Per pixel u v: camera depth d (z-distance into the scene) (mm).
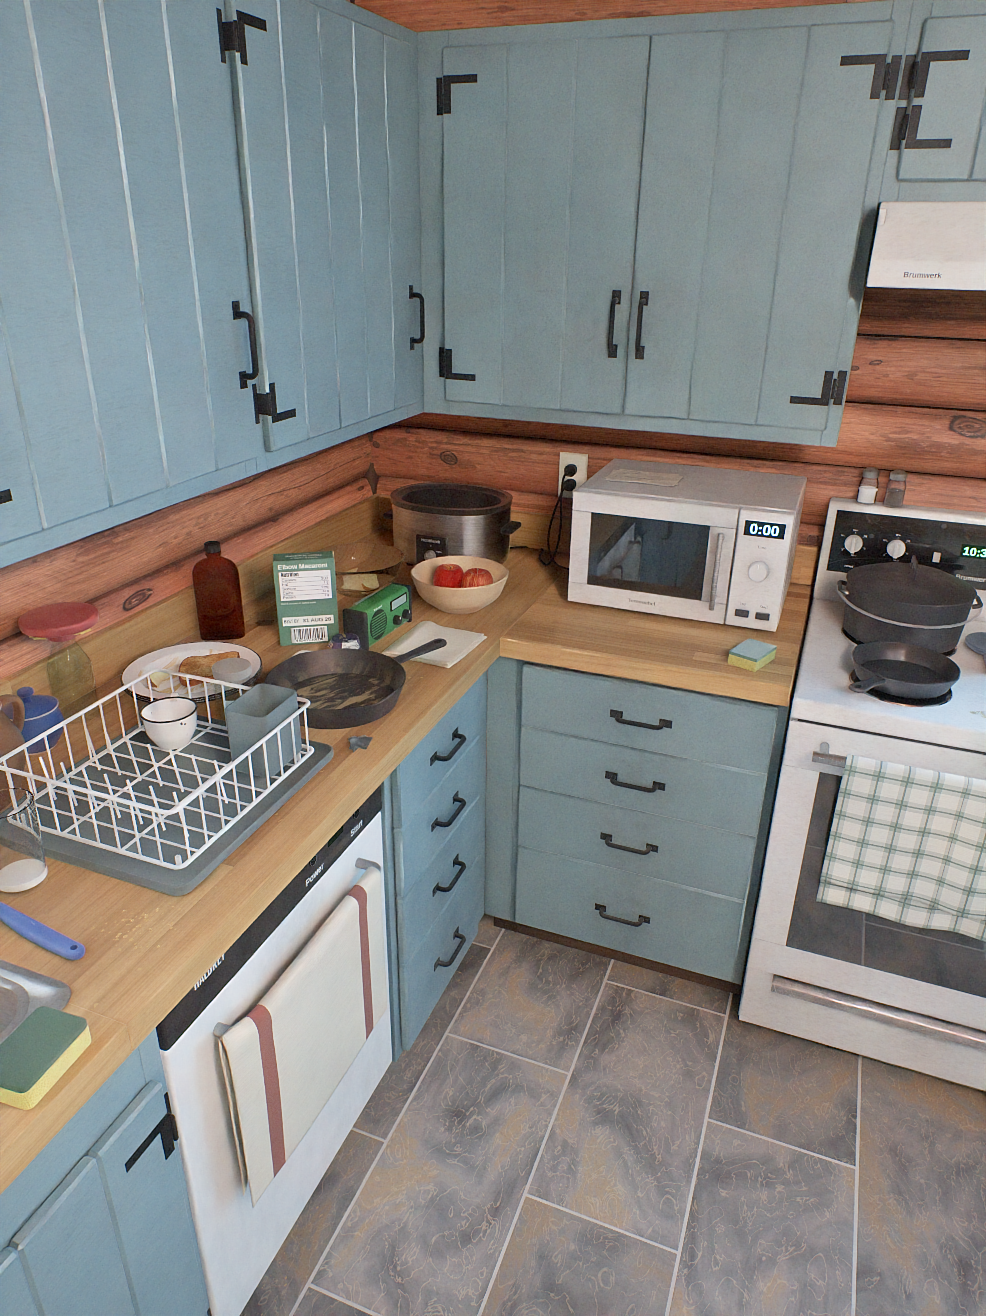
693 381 1919
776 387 1864
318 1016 1428
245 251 1483
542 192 1883
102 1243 1064
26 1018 965
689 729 1920
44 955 1093
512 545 2569
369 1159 1845
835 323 1779
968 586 1946
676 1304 1601
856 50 1600
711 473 2199
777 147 1700
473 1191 1786
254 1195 1347
